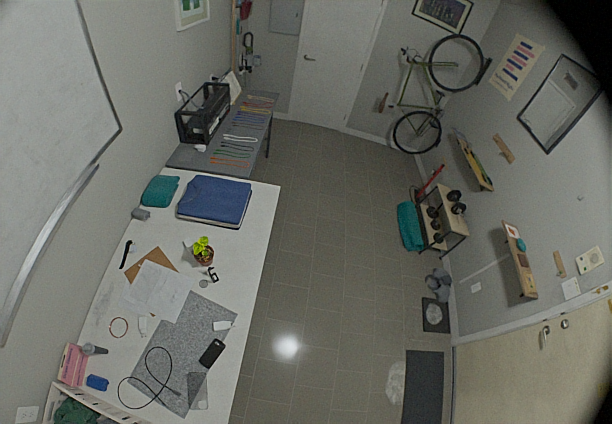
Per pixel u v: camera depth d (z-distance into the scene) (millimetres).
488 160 1502
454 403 1342
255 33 2031
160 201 1133
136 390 737
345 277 1920
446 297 1794
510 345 1026
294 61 2272
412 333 1698
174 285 964
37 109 421
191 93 1381
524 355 882
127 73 749
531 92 895
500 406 908
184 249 1058
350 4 1547
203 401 751
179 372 793
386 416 1363
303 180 2439
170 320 889
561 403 486
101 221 889
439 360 1572
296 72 2383
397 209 2341
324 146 2787
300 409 1393
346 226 2184
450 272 1917
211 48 1402
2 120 323
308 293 1830
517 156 1154
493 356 1147
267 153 2503
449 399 1399
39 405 533
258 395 1429
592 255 524
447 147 2155
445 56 1660
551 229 851
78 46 454
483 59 1296
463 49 1495
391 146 2975
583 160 568
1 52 231
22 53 290
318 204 2289
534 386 718
